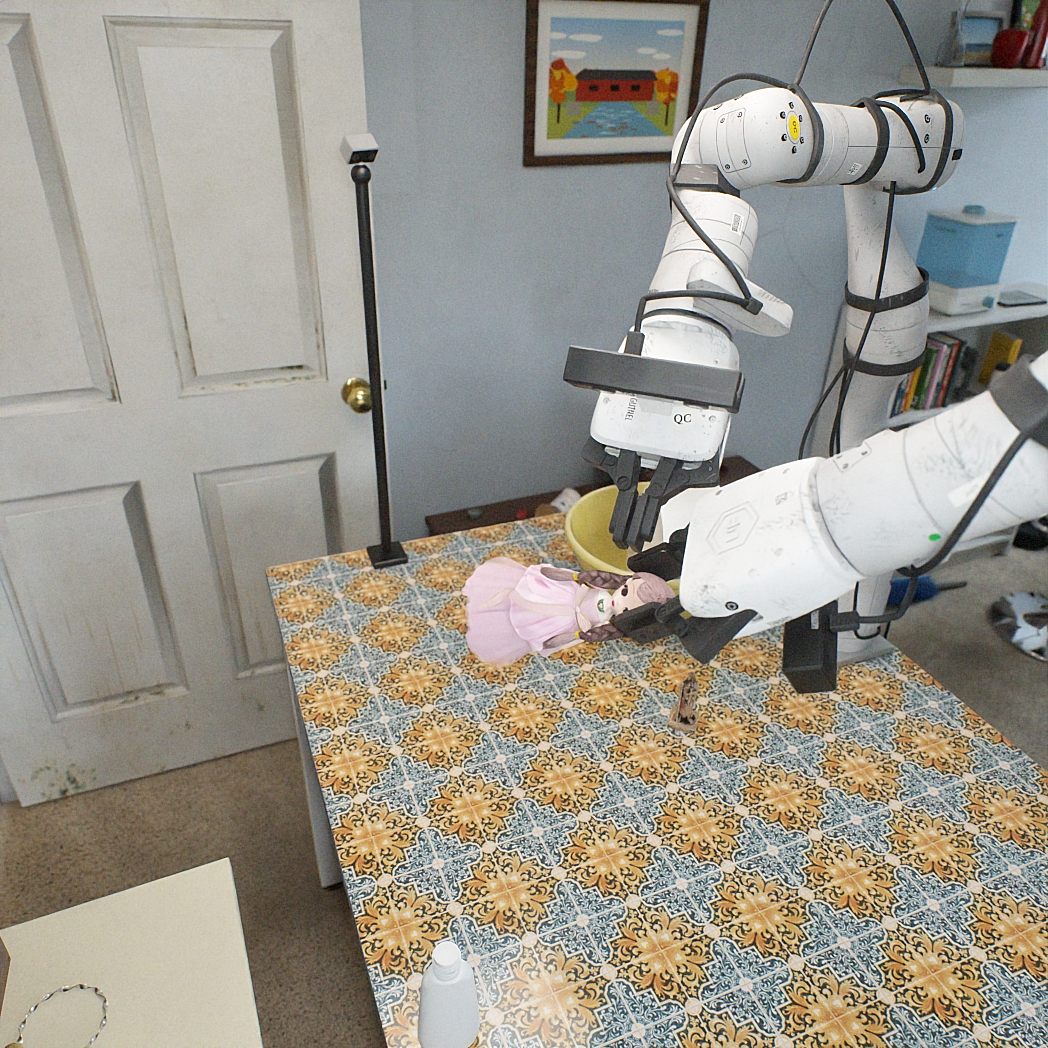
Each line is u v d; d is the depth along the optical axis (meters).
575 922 0.878
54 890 1.787
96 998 0.761
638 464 0.657
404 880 0.915
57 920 0.825
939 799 1.031
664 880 0.923
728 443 2.574
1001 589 2.847
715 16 1.917
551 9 1.757
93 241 1.456
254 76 1.430
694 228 0.595
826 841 0.973
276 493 1.818
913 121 0.806
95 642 1.827
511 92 1.813
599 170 1.980
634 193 2.045
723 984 0.825
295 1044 1.531
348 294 1.666
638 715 1.143
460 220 1.901
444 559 1.462
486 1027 0.784
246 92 1.437
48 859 1.851
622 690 1.185
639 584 0.611
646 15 1.844
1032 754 2.196
